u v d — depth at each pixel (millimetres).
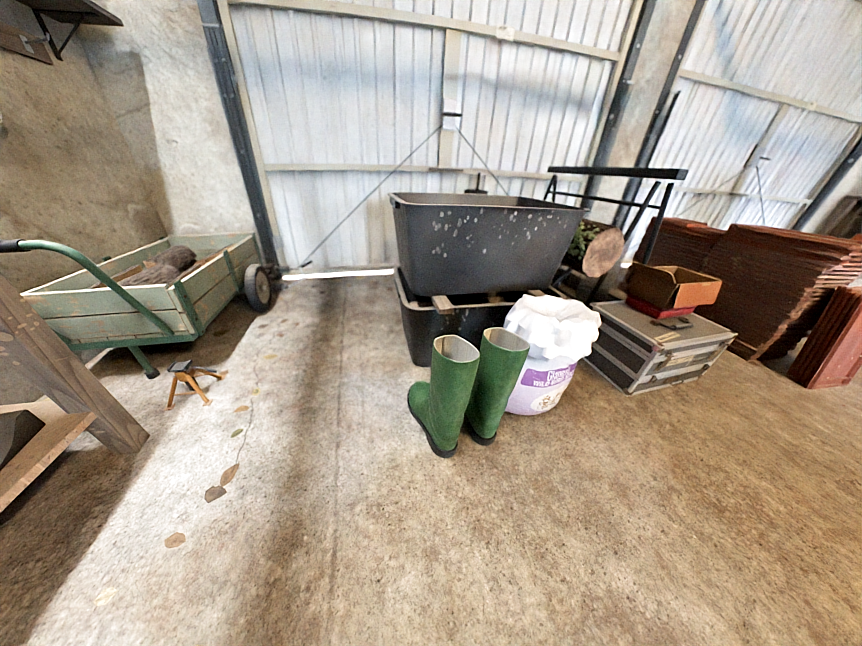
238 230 1539
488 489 630
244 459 671
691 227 1337
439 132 1525
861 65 1757
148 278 914
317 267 1841
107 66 1042
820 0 1468
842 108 1916
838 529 533
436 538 537
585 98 1556
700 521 557
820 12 1506
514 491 625
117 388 860
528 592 459
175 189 1351
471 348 569
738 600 439
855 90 1845
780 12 1468
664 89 1545
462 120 1493
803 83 1742
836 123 2000
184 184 1349
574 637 407
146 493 579
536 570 488
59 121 905
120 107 1124
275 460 675
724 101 1723
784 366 1077
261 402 844
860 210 2487
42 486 573
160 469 631
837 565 478
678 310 941
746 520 556
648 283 941
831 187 2261
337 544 520
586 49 1374
